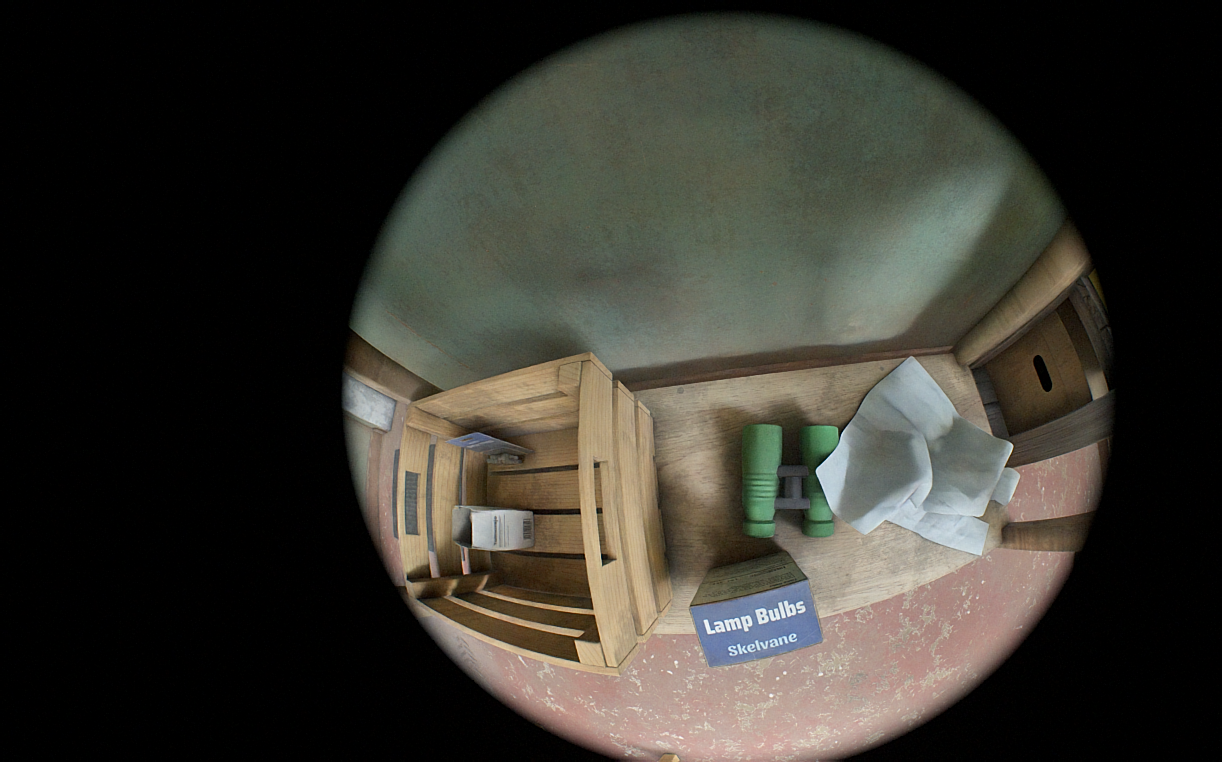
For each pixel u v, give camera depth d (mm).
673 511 362
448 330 300
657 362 514
